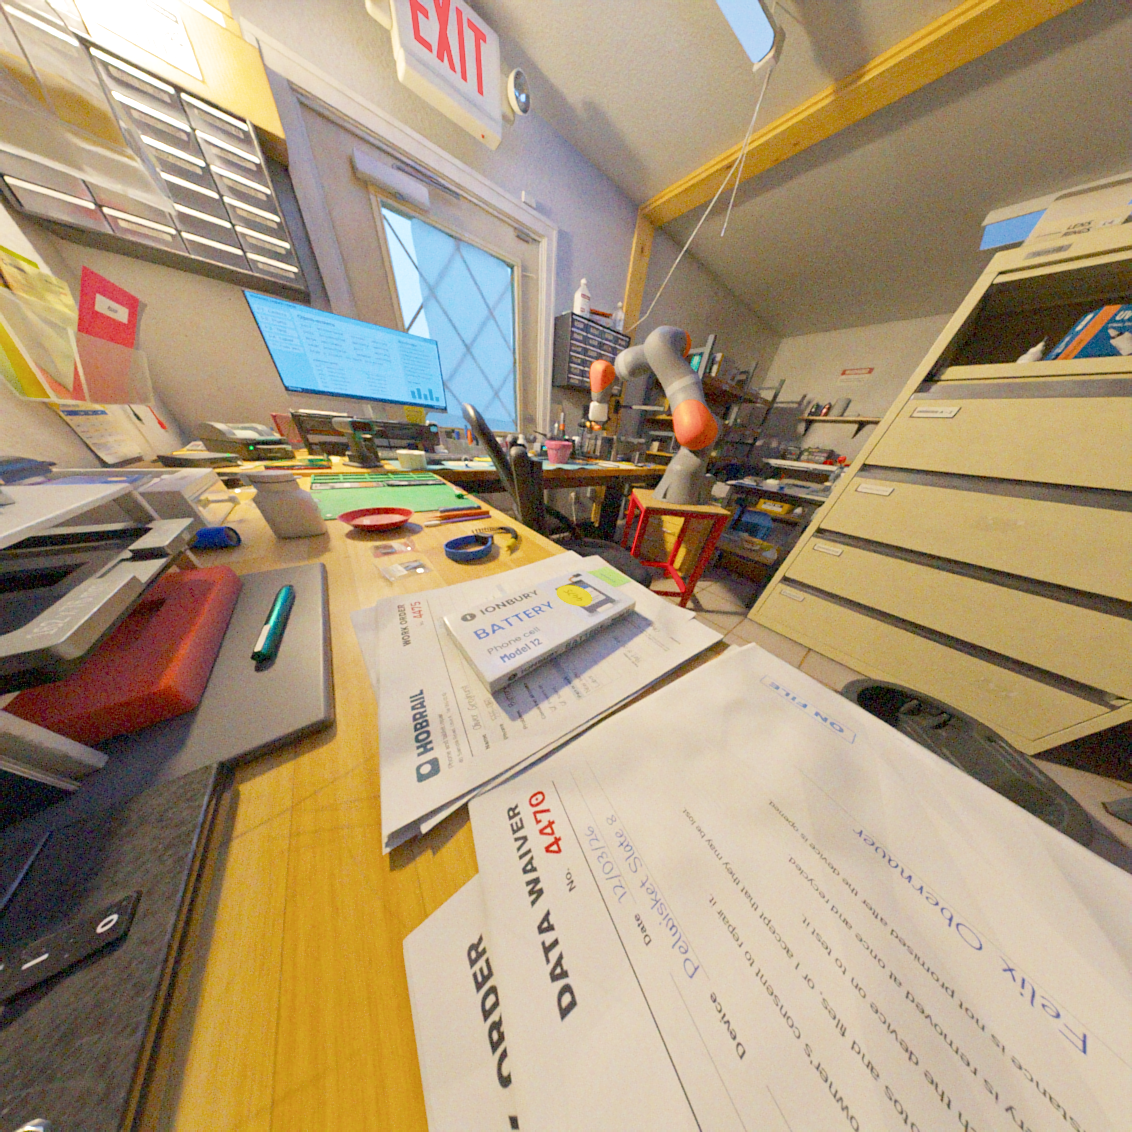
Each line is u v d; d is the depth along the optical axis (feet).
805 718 0.621
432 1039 0.273
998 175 3.953
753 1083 0.254
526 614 0.804
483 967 0.312
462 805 0.446
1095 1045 0.288
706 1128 0.235
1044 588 2.584
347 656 0.695
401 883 0.366
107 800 0.392
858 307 7.736
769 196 4.623
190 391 3.194
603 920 0.336
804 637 4.188
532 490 1.654
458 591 0.976
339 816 0.421
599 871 0.376
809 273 6.487
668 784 0.479
